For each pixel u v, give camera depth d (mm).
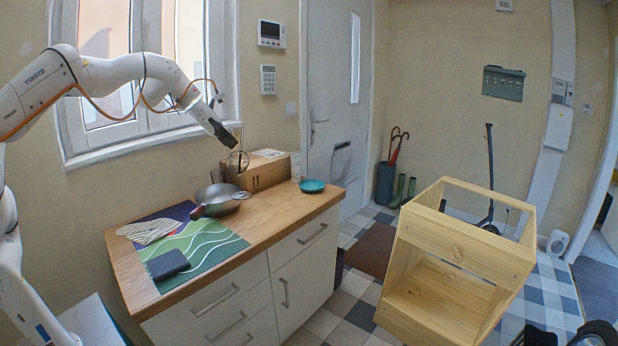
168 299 471
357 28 1733
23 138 391
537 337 738
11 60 279
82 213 617
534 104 1478
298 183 1036
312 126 1556
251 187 975
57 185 524
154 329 468
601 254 1260
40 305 237
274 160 1045
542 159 1515
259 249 694
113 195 712
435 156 2318
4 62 259
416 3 1870
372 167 2572
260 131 1232
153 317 464
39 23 316
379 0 1882
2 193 179
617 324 391
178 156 907
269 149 1224
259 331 838
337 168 1957
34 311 213
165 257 567
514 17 1310
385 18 2057
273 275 822
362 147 2250
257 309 795
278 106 1285
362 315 1310
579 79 1074
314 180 1082
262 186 1024
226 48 1014
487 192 1066
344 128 1900
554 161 1431
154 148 813
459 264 782
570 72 1093
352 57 1777
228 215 832
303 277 998
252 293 752
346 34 1606
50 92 205
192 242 669
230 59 1017
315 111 1553
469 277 1250
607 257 1181
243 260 650
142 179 799
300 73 1336
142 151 775
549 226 1608
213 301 620
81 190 604
